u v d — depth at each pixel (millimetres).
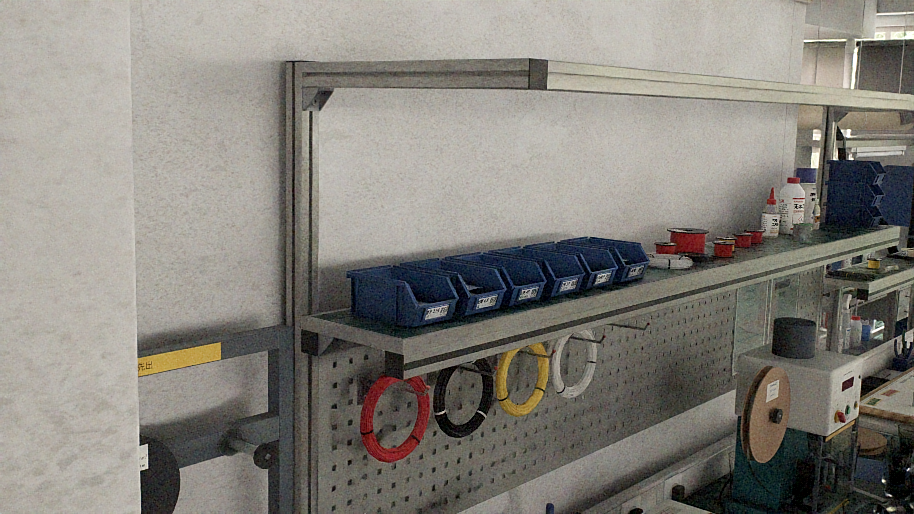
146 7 1423
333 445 1812
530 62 1278
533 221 2206
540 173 2205
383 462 1835
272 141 1624
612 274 1989
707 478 2839
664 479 2640
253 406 1658
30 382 422
